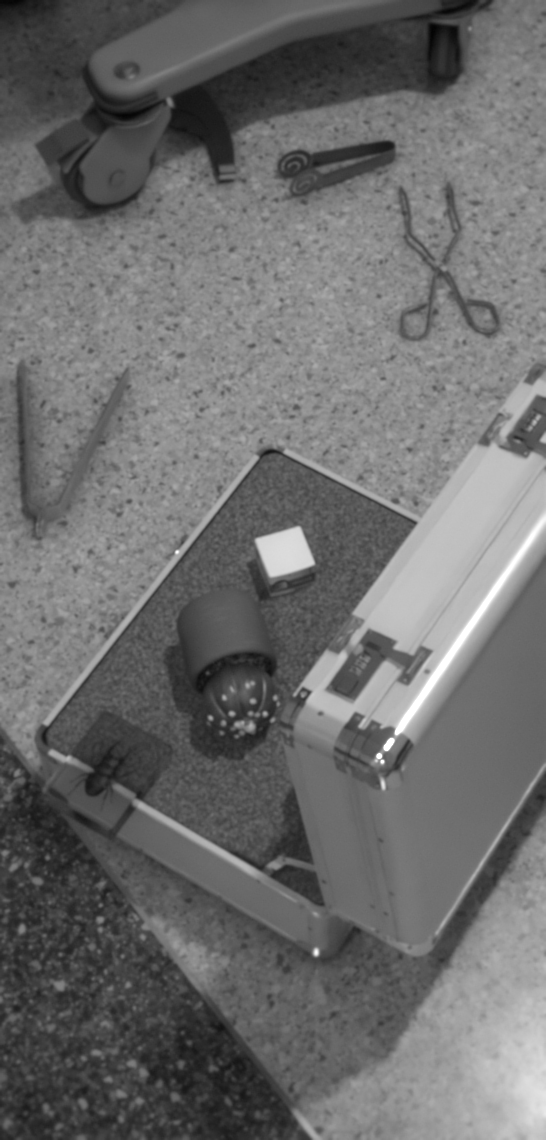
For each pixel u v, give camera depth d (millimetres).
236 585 2176
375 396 2464
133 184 2603
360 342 2508
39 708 2247
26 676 2269
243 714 2025
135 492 2397
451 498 1799
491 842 1956
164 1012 2058
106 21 2819
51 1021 2056
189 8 2538
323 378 2480
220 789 2048
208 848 2014
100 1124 1998
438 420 2442
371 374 2481
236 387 2476
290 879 1995
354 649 1717
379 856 1783
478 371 2480
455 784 1801
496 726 1837
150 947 2096
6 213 2634
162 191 2648
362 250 2587
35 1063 2032
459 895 1934
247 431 2440
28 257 2593
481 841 1928
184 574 2185
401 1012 2052
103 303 2550
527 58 2762
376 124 2702
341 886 1891
